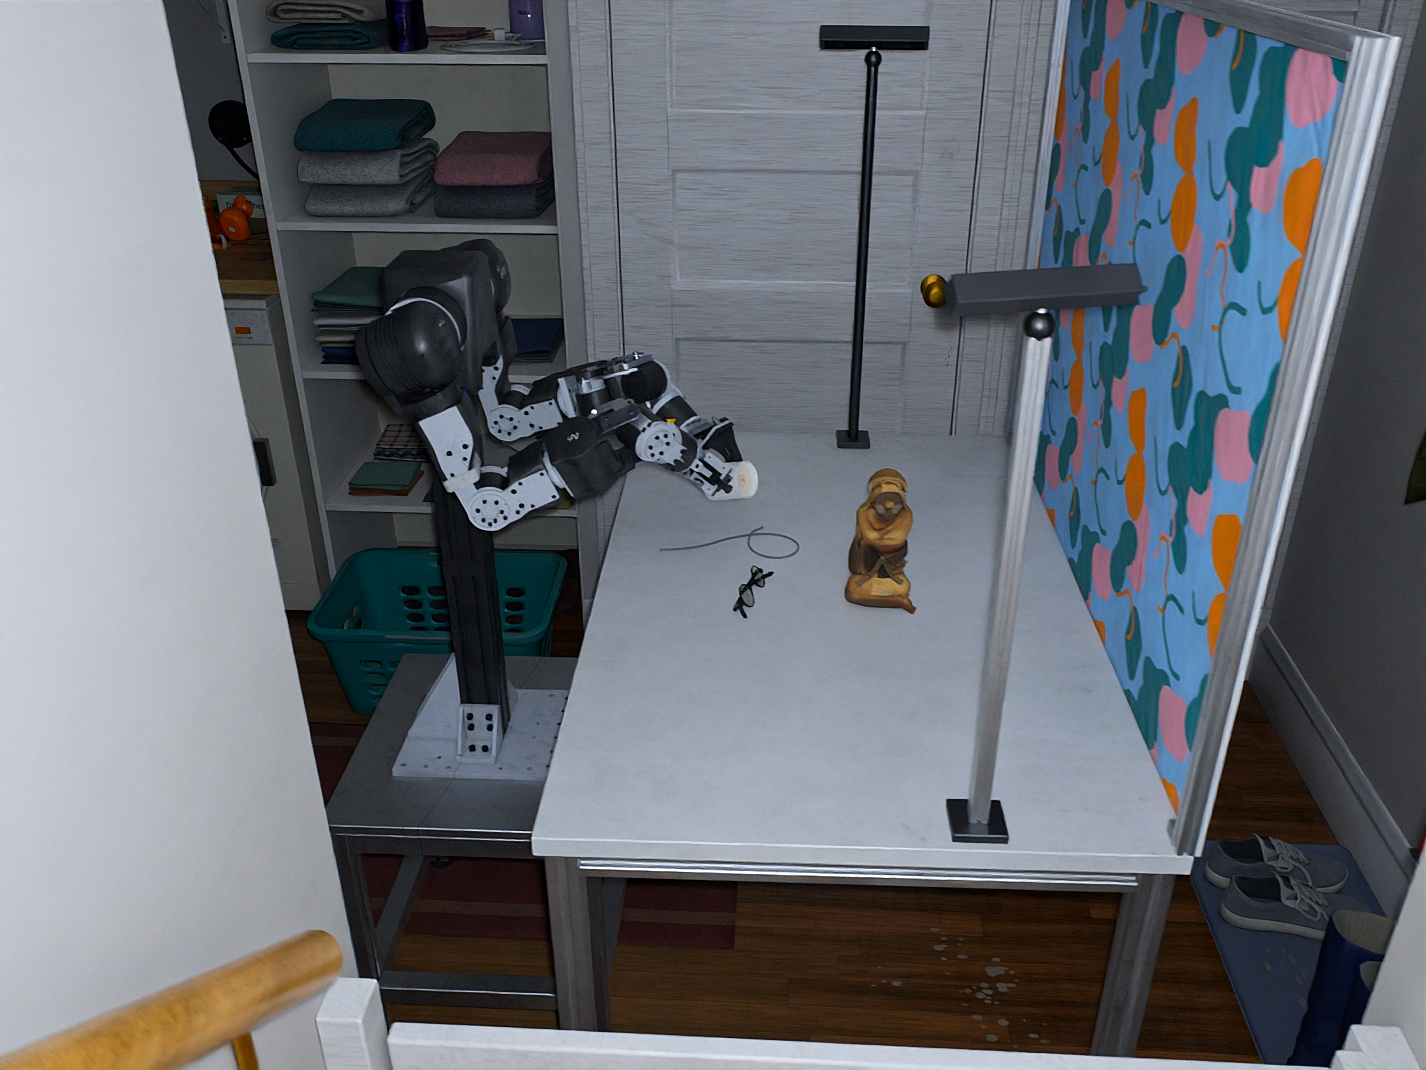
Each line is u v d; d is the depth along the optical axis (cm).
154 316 72.4
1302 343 100.6
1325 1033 180.4
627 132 239.2
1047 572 180.0
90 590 66.5
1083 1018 201.8
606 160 240.4
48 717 63.0
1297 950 214.1
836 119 235.7
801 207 245.2
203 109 321.4
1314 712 252.7
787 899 225.7
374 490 295.3
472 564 174.7
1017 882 131.1
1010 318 250.6
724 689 153.8
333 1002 101.9
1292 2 223.4
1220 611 121.1
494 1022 201.2
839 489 205.0
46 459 62.2
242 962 71.2
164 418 73.9
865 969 211.0
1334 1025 179.2
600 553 281.9
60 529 63.6
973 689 153.7
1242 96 117.9
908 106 234.6
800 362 260.7
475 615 179.0
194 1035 61.9
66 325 63.6
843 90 234.2
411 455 311.6
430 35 262.6
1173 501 135.8
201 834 80.0
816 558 183.9
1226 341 120.8
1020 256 244.5
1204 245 127.5
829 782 137.8
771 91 235.0
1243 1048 196.5
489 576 178.3
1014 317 250.5
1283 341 107.4
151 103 71.4
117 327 68.5
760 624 167.4
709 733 145.8
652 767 140.2
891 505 162.9
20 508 60.2
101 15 66.1
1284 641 271.6
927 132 235.8
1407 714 217.4
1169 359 138.1
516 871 231.6
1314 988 180.9
